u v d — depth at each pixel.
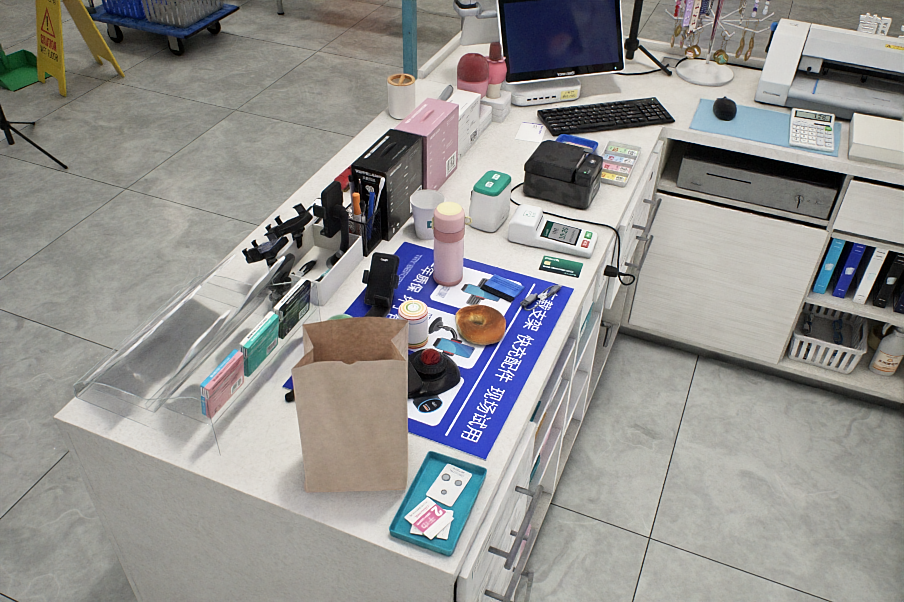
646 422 2.401
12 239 3.074
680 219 2.301
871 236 2.105
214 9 4.464
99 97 4.013
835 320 2.614
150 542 1.492
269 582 1.385
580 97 2.284
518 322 1.528
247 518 1.272
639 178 1.967
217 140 3.691
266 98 4.029
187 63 4.341
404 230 1.764
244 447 1.290
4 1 5.026
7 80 4.144
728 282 2.362
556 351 1.473
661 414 2.426
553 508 2.160
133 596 1.947
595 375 2.424
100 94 4.039
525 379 1.411
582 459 2.290
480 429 1.321
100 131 3.742
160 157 3.565
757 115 2.208
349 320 1.113
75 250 3.025
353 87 4.139
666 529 2.114
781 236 2.207
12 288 2.846
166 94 4.049
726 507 2.170
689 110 2.231
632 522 2.129
